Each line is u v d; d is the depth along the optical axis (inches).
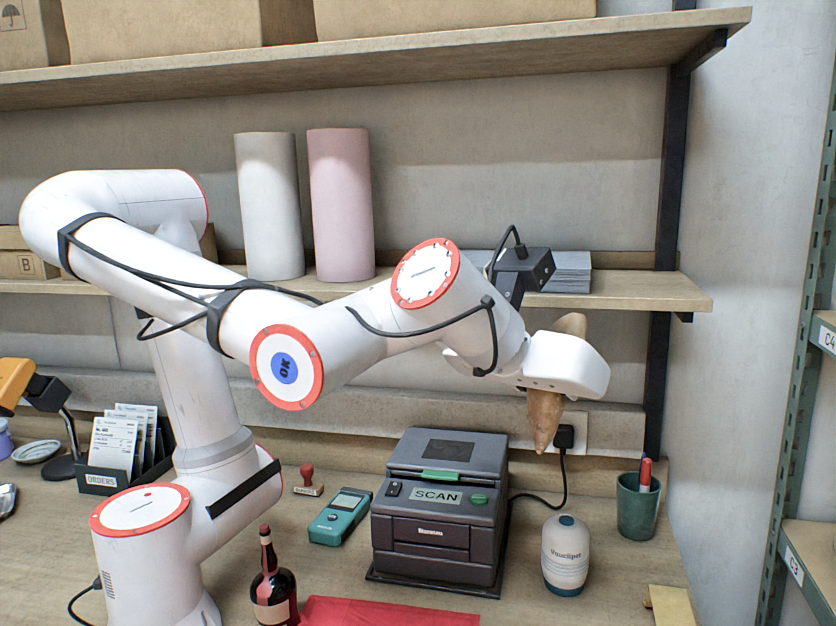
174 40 31.45
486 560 32.58
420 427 43.40
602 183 37.85
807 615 41.76
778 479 38.55
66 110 46.18
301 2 34.69
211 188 44.79
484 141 39.00
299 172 42.72
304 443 47.56
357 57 29.64
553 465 42.71
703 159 36.07
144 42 31.90
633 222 37.99
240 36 30.51
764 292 37.12
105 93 39.14
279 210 36.64
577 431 40.12
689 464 41.10
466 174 39.83
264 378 19.93
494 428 41.96
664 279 34.41
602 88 36.45
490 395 42.95
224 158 43.90
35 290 39.34
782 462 37.99
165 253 22.46
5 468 49.25
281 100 41.69
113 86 36.32
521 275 25.05
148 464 46.34
